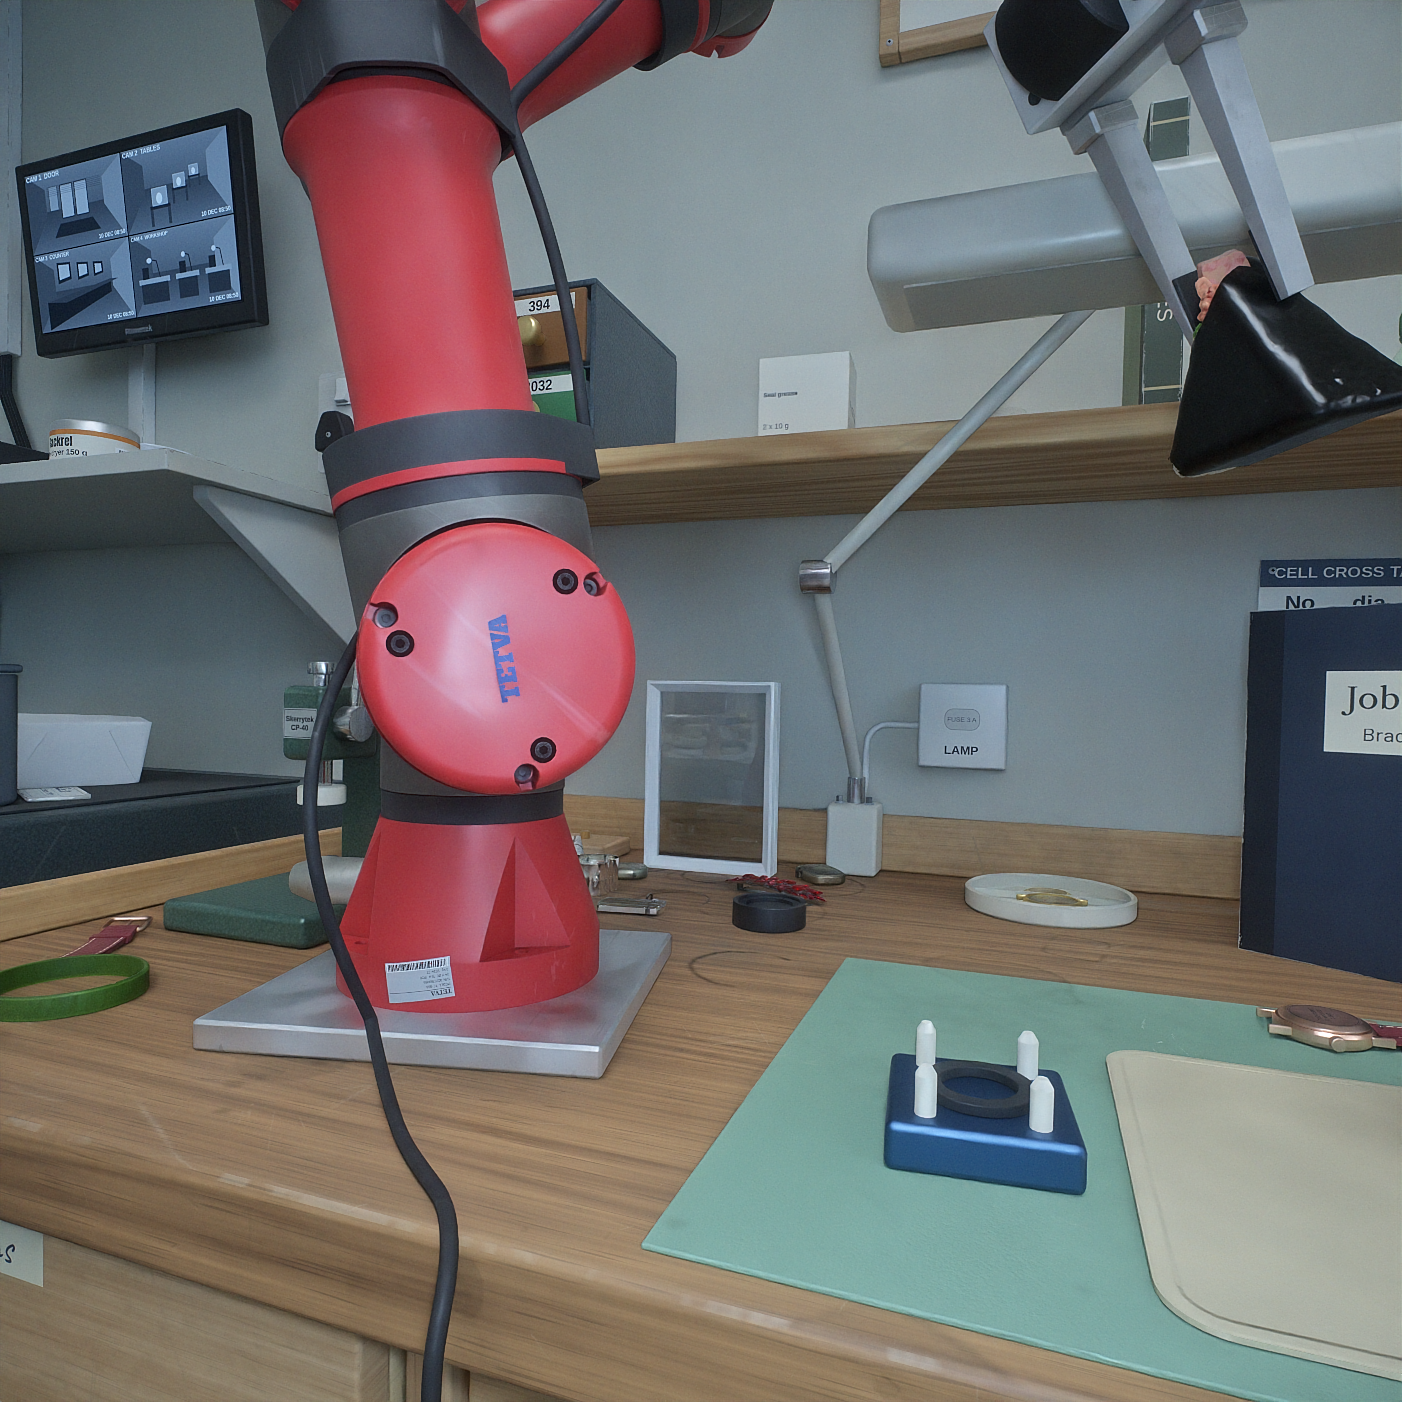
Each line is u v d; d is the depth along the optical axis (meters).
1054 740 0.790
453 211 0.302
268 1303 0.279
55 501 0.880
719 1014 0.436
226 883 0.681
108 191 1.037
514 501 0.298
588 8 0.411
